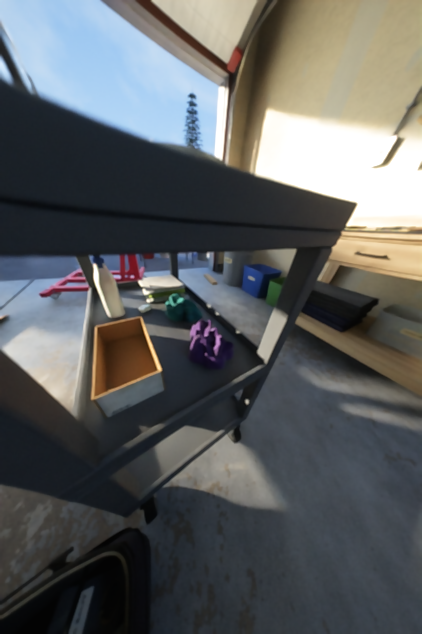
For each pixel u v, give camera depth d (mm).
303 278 256
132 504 382
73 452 174
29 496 532
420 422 819
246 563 456
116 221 87
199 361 405
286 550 477
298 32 1430
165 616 403
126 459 249
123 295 730
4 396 112
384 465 658
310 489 577
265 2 1327
